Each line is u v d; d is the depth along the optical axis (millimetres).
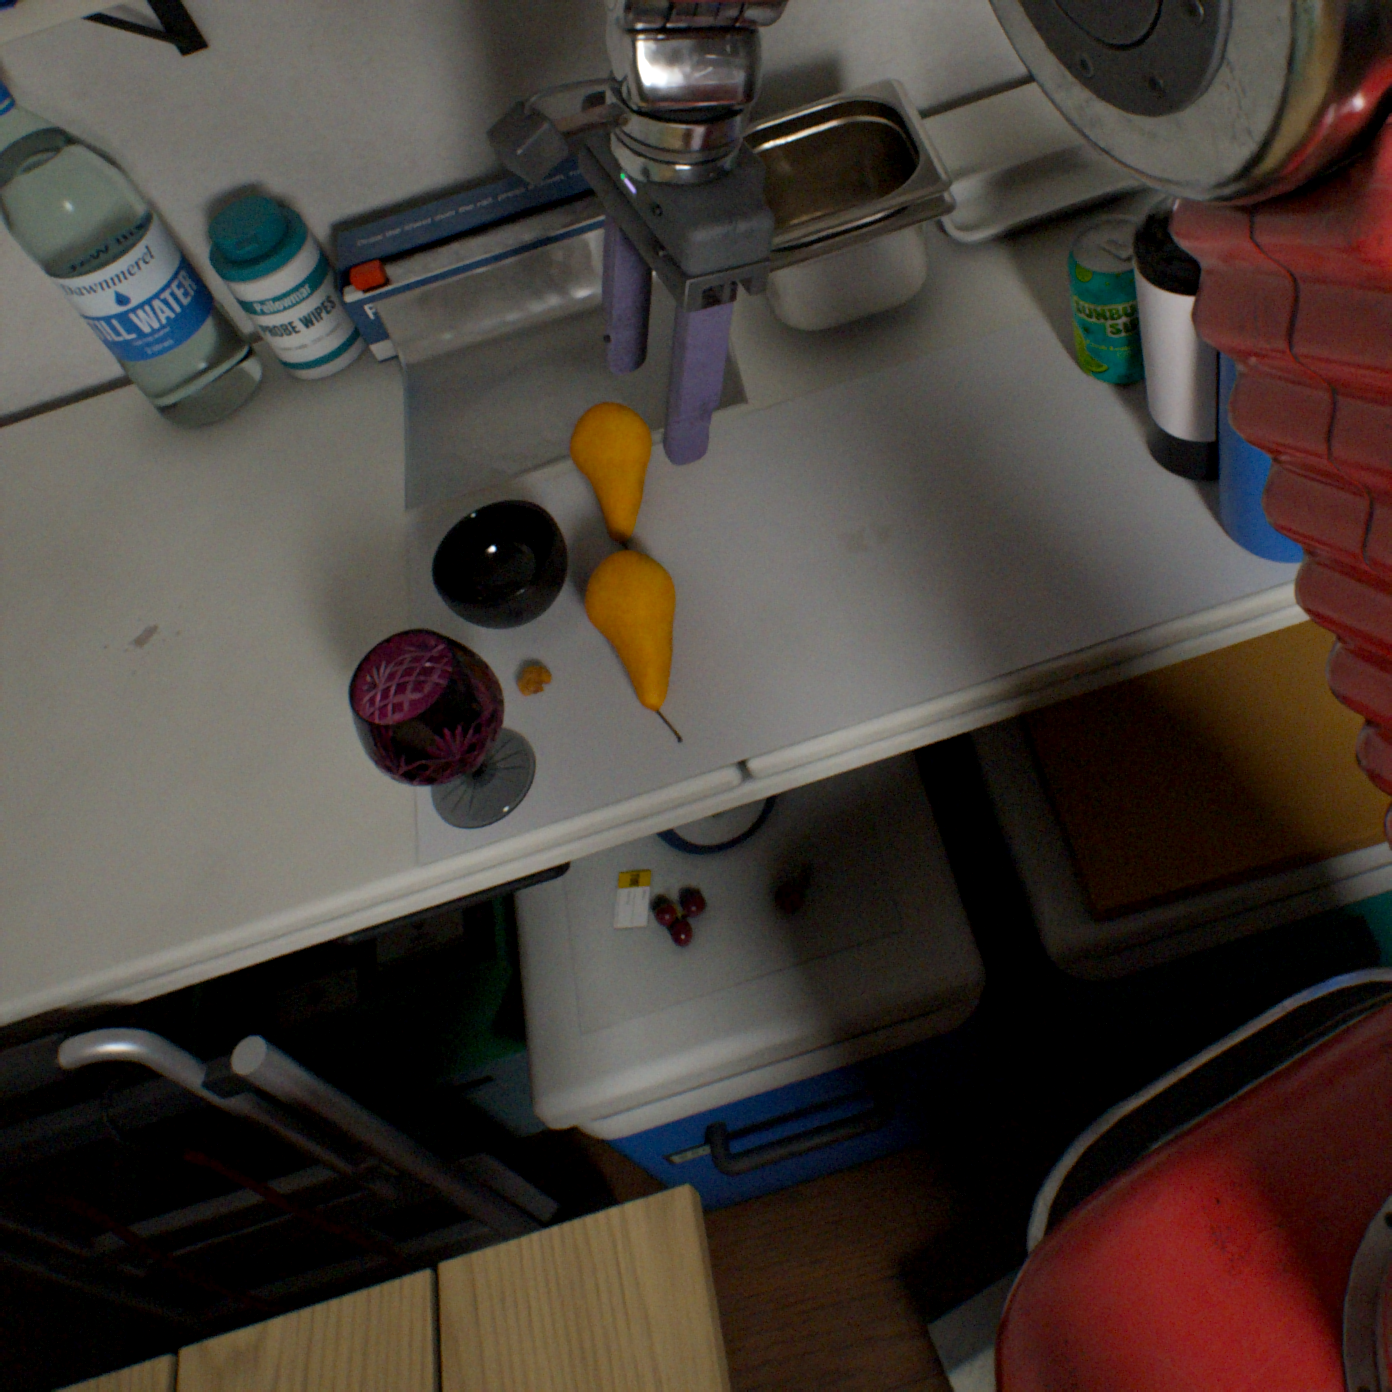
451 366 1200
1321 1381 520
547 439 1111
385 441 1156
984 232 1124
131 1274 1108
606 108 627
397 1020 1332
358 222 1290
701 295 653
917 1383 1253
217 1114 1300
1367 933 1173
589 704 927
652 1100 1130
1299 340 246
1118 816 1113
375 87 1199
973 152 1230
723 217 634
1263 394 274
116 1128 919
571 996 1147
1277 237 235
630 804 873
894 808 1192
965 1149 1372
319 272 1180
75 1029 1400
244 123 1196
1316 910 1145
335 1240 1233
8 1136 908
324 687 993
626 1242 683
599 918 1187
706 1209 1381
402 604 1029
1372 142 210
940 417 1026
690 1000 1122
